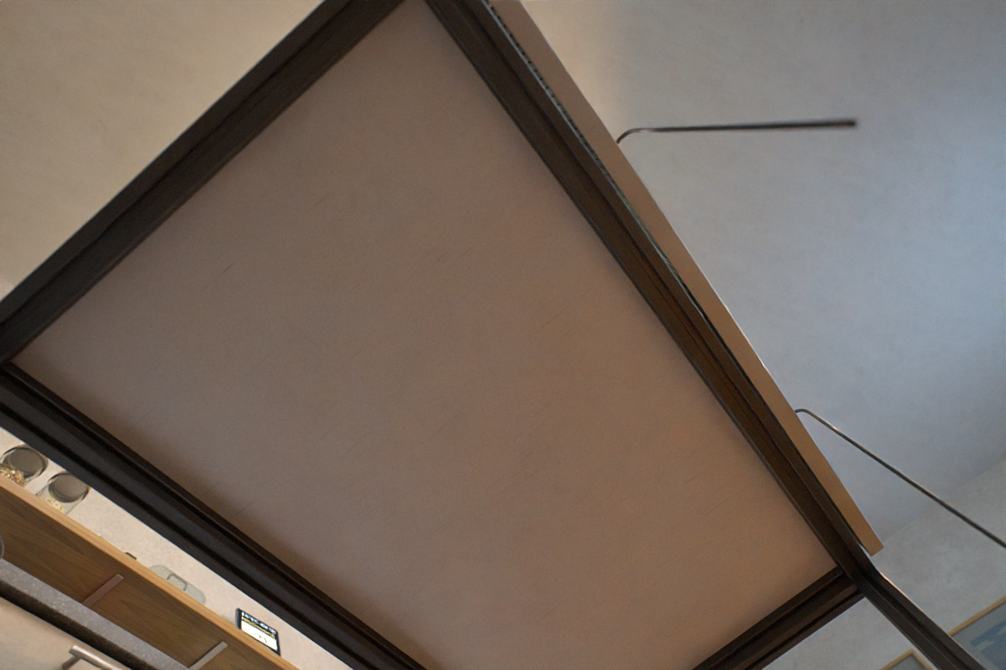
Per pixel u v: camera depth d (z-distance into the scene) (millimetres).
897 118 2368
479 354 805
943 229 2578
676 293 770
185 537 783
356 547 881
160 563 1783
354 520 864
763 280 2524
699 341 812
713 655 1081
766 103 2263
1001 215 2598
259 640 1747
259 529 845
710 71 2189
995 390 2939
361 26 608
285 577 859
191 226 691
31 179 1963
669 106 2209
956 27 2280
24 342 673
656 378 862
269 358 761
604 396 859
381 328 771
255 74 608
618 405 868
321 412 798
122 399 749
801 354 2686
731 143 2296
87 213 2023
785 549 1023
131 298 708
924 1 2226
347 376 786
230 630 1555
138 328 722
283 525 849
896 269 2610
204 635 1538
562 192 747
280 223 706
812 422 2831
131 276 700
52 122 1917
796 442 920
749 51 2186
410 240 738
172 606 1492
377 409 809
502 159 721
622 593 997
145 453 778
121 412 754
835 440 2892
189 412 769
